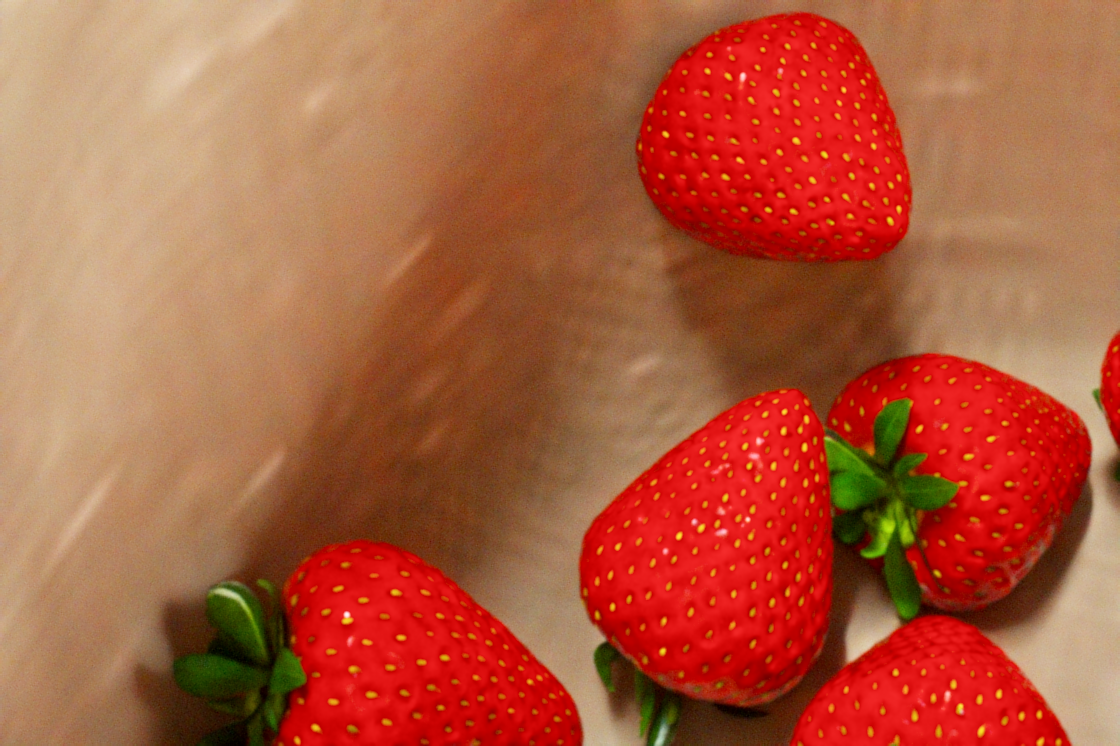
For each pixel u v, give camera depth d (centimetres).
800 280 41.1
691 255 40.1
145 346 30.5
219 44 30.1
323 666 30.5
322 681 30.5
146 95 29.1
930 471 36.9
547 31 36.2
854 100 36.3
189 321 31.2
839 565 39.3
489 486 38.9
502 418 38.7
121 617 31.2
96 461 30.0
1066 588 39.0
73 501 29.6
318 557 31.9
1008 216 40.8
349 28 32.2
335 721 30.3
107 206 28.9
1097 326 41.5
